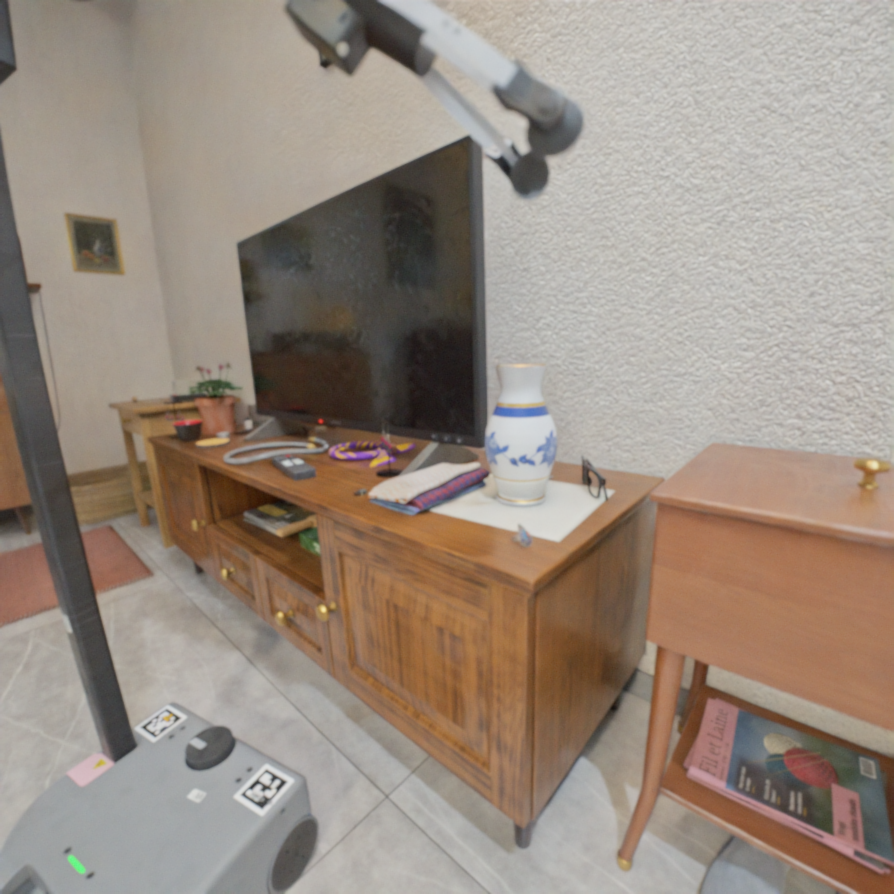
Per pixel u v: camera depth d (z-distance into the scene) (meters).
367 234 0.933
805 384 0.666
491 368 1.065
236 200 1.762
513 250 0.965
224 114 1.709
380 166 1.186
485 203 0.989
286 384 1.285
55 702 0.973
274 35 1.399
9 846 0.521
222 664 1.102
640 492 0.739
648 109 0.736
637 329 0.821
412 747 0.852
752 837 0.524
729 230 0.694
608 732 0.867
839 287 0.617
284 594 0.958
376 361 0.990
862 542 0.383
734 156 0.669
